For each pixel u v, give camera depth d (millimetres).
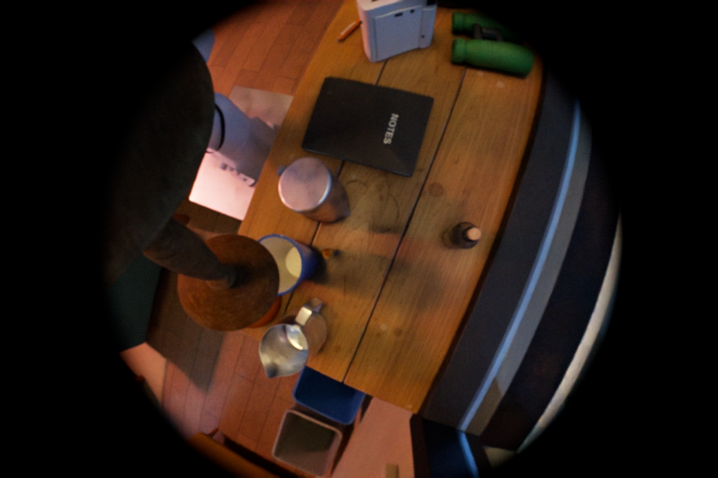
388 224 402
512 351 347
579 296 372
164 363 1507
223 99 400
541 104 350
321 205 320
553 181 343
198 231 1482
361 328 405
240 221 1439
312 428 1186
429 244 393
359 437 770
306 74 430
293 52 1424
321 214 347
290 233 426
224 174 639
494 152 381
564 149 341
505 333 349
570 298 375
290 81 1419
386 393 396
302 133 427
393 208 402
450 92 393
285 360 365
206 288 119
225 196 637
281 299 422
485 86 384
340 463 868
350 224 411
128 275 1120
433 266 391
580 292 372
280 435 961
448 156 391
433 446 301
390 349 397
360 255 408
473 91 387
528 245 347
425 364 389
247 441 1410
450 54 393
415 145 388
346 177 414
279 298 416
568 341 373
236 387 1424
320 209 329
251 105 634
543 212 345
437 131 395
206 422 1456
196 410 1469
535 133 349
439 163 393
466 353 357
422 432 330
